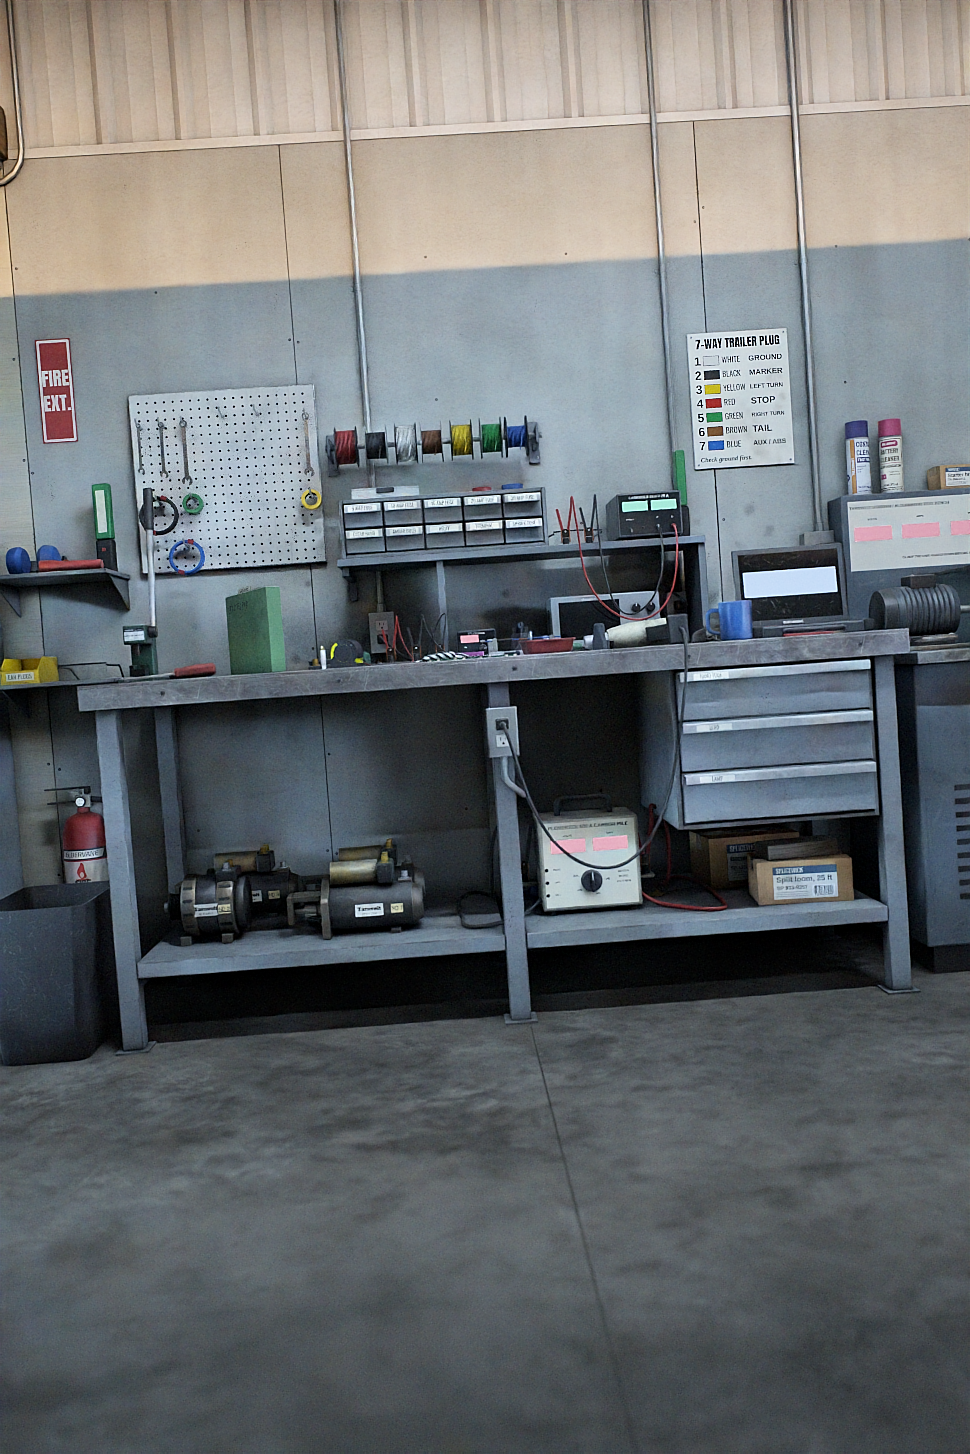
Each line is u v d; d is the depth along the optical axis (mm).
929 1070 2422
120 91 3490
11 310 3486
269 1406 1454
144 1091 2627
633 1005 3016
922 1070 2425
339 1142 2266
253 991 3418
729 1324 1562
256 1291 1731
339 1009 3167
